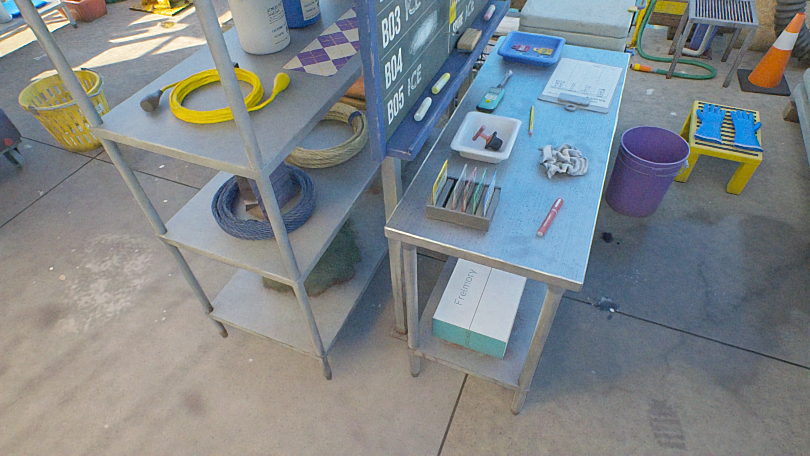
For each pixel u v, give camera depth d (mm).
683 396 1767
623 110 3051
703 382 1800
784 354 1862
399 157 1163
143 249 2408
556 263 1112
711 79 3254
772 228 2310
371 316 2070
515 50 1827
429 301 1832
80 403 1858
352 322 2054
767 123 2886
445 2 1297
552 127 1481
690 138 2448
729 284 2098
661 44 3626
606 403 1762
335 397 1826
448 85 1349
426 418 1755
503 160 1381
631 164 2207
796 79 3204
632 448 1651
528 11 1998
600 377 1832
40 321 2134
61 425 1802
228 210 1543
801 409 1716
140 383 1904
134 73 3699
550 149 1339
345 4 1716
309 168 1746
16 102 3476
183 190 2710
